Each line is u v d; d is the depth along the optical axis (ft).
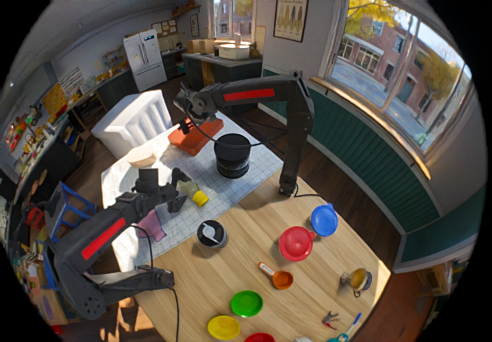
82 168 5.264
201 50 6.703
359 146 4.234
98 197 4.354
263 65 5.848
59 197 1.761
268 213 1.678
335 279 1.093
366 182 4.537
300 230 1.320
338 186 4.966
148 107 3.473
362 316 0.601
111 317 1.427
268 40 4.689
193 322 0.840
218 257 1.359
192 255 1.353
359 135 4.034
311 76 4.427
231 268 1.287
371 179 4.252
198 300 1.031
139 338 1.268
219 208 1.709
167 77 11.134
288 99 0.773
